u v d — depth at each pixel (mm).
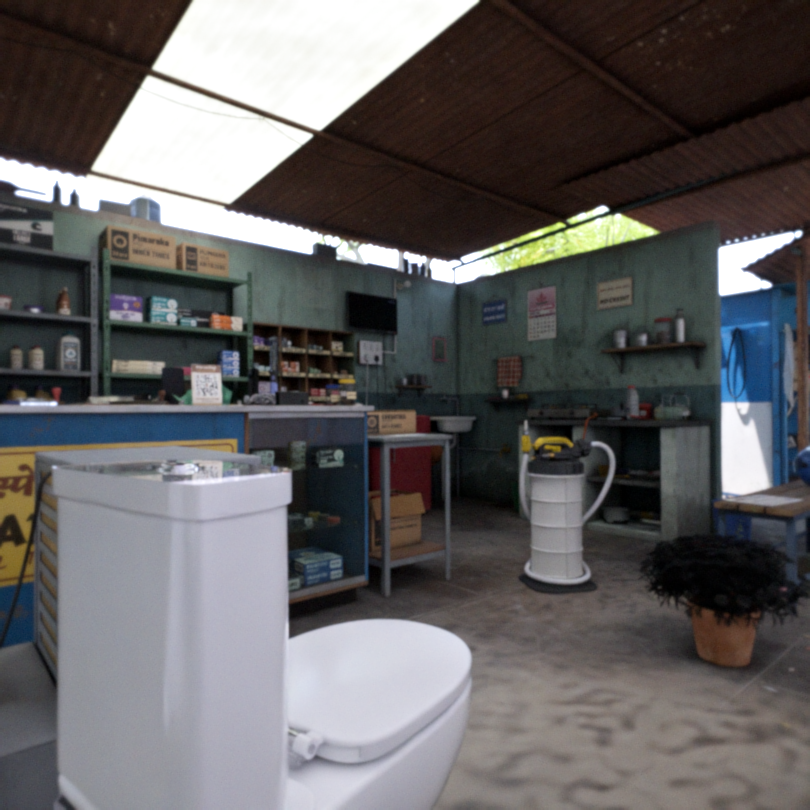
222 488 575
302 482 3001
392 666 974
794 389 7101
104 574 668
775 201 4455
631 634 2230
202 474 650
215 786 572
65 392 3606
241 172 3800
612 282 4571
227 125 3231
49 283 3556
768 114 3168
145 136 3323
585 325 4766
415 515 3032
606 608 2524
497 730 1566
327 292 4874
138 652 622
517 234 5236
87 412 1876
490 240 5377
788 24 2623
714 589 1872
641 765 1409
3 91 2870
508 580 2949
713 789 1319
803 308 5116
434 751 852
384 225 4882
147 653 611
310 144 3507
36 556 1374
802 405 5103
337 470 2795
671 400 4223
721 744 1496
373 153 3550
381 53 2705
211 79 2818
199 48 2614
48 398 3401
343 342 4866
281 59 2704
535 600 2636
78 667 708
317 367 4756
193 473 661
